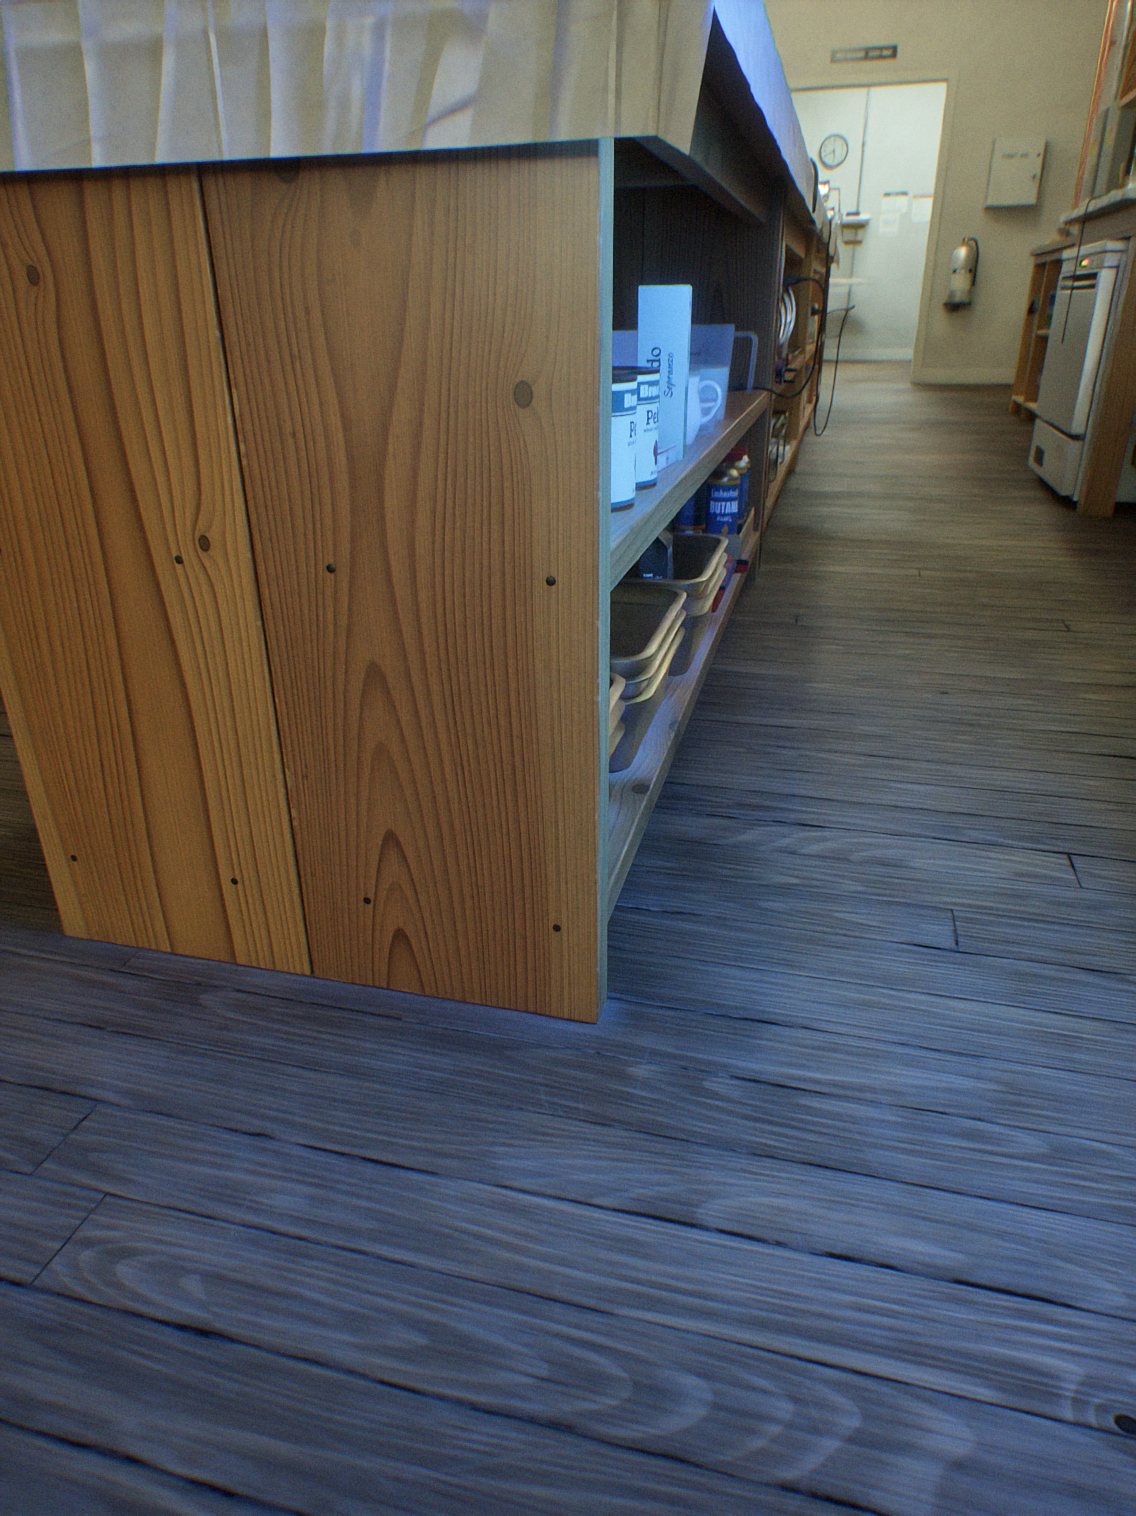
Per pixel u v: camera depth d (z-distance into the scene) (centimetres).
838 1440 59.6
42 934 109.2
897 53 760.8
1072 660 188.9
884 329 1199.4
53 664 93.8
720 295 221.8
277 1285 69.5
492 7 59.0
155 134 66.9
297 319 74.4
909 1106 84.4
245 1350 65.2
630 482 93.8
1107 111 664.9
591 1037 92.8
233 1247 72.4
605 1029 93.8
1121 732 157.1
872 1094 85.7
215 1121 83.7
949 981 99.9
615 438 90.4
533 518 75.9
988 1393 62.1
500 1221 74.2
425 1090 86.7
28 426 84.1
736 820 131.7
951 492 358.4
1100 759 147.9
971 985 99.3
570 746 83.0
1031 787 139.6
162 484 83.0
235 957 103.2
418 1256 71.5
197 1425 60.8
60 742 97.5
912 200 1139.5
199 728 92.4
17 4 66.2
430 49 60.9
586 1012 94.0
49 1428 60.8
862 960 103.2
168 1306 68.2
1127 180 612.7
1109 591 233.6
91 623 90.7
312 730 89.1
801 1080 87.4
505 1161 79.4
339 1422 60.9
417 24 60.5
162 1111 84.8
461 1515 56.1
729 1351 64.8
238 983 100.9
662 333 118.8
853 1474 57.9
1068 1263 70.4
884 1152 79.8
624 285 226.2
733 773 144.9
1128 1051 90.3
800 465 423.0
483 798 87.3
